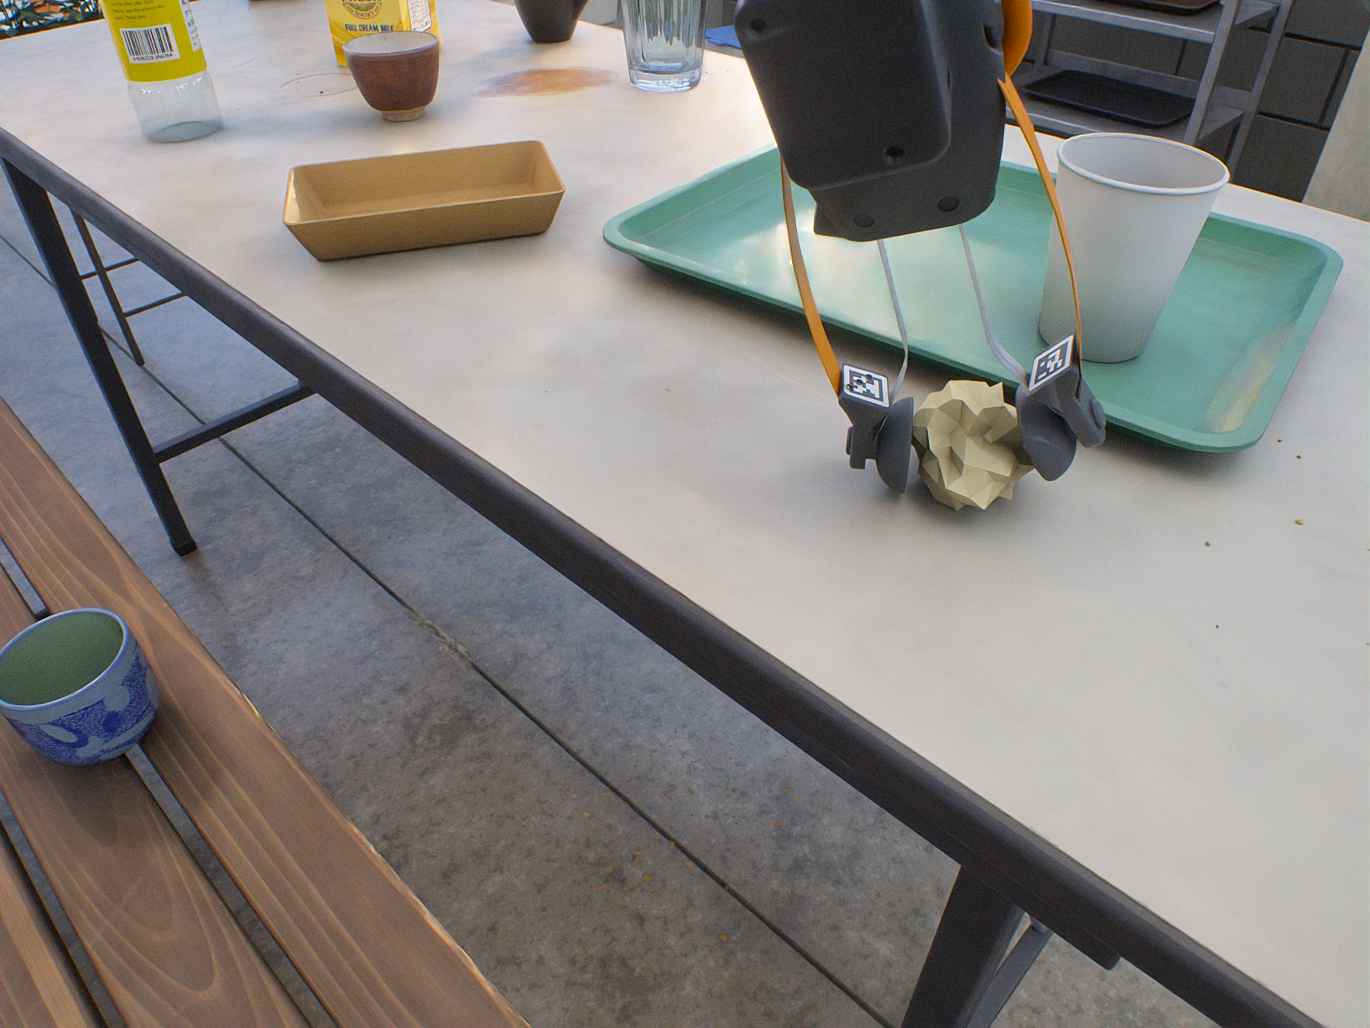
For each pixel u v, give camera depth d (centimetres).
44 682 62.7
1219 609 34.4
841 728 31.1
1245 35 238.0
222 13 113.2
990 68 24.1
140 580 76.3
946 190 26.7
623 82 86.9
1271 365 44.1
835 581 35.6
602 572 37.6
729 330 50.5
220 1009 50.2
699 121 77.9
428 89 77.1
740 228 59.9
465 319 51.5
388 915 54.5
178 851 57.6
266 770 62.2
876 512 38.8
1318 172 179.8
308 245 55.7
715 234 59.2
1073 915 27.1
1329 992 23.6
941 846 33.4
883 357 48.3
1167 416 43.5
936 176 26.3
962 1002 41.1
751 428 43.4
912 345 45.0
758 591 35.2
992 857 28.5
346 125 77.9
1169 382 45.8
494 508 42.2
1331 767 29.0
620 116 79.0
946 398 37.9
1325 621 33.9
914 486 40.1
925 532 37.8
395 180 63.3
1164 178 46.0
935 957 40.9
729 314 51.9
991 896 35.8
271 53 97.2
